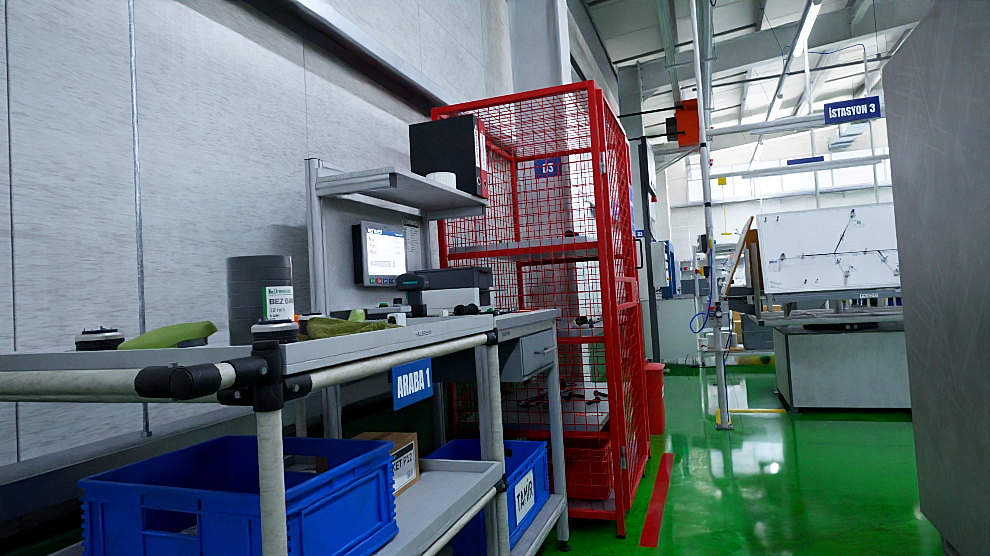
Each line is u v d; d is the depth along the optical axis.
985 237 1.347
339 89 2.371
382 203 2.627
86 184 1.366
